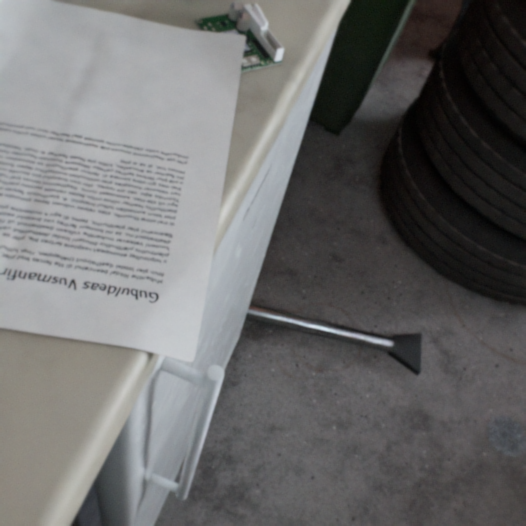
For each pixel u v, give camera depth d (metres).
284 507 1.154
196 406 0.907
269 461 1.197
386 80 1.942
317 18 0.526
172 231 0.372
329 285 1.458
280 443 1.221
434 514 1.196
